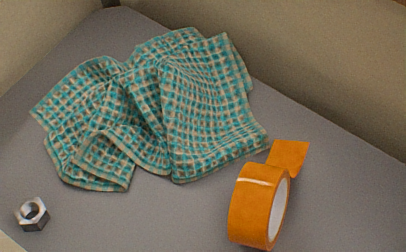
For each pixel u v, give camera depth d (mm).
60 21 1114
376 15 844
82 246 900
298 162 923
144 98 925
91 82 1014
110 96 936
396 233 864
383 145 992
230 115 966
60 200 935
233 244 881
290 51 989
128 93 929
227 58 986
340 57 937
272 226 873
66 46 1056
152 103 930
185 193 921
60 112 997
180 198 918
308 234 876
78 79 1013
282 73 1028
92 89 1010
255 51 1039
